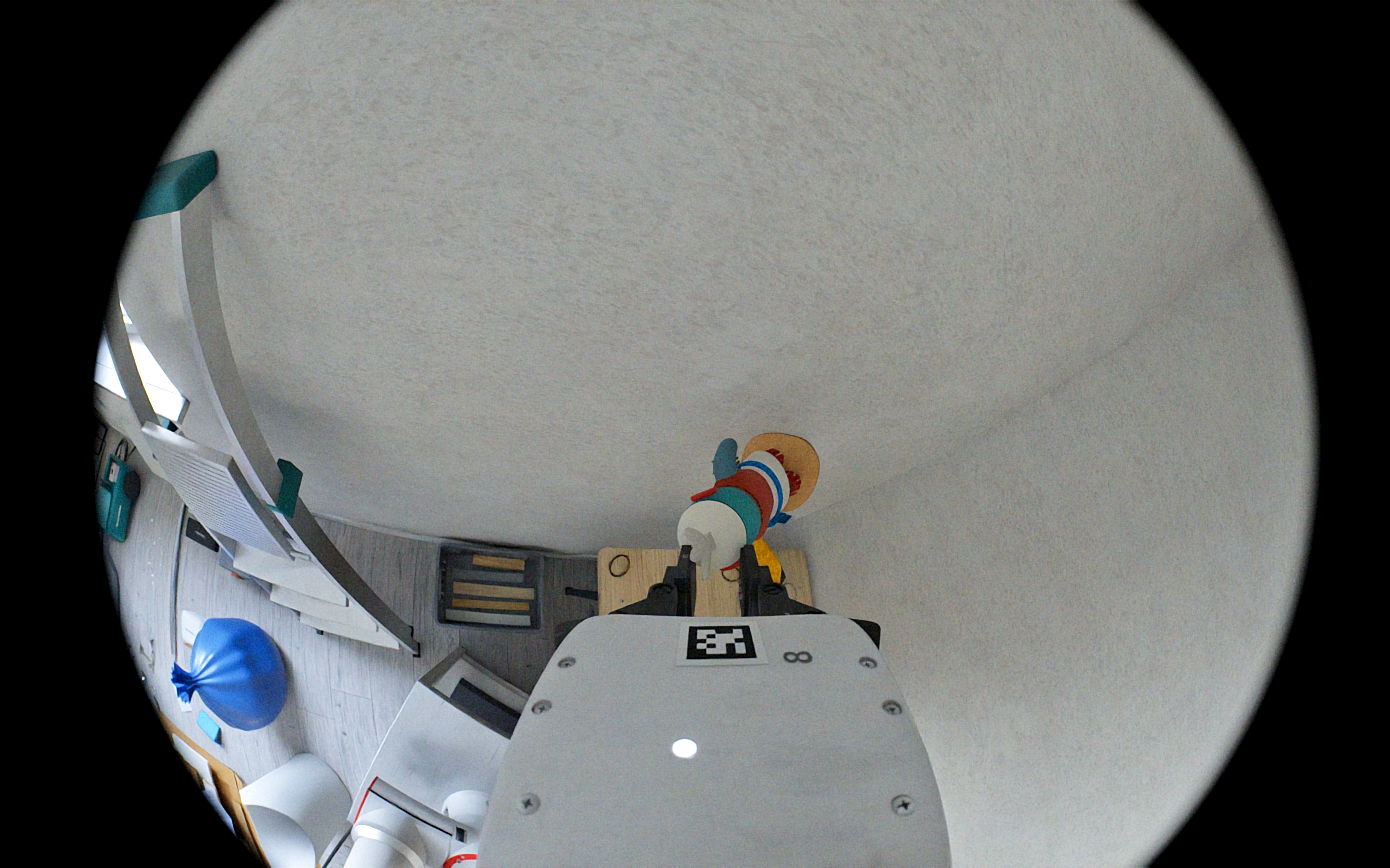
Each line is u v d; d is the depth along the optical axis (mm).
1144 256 156
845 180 187
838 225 222
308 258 138
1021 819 198
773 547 1119
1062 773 196
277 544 238
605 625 99
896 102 128
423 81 80
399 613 857
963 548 596
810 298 290
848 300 293
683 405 430
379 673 695
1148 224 117
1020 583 464
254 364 187
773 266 258
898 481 777
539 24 77
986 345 352
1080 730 221
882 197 197
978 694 453
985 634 495
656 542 1170
